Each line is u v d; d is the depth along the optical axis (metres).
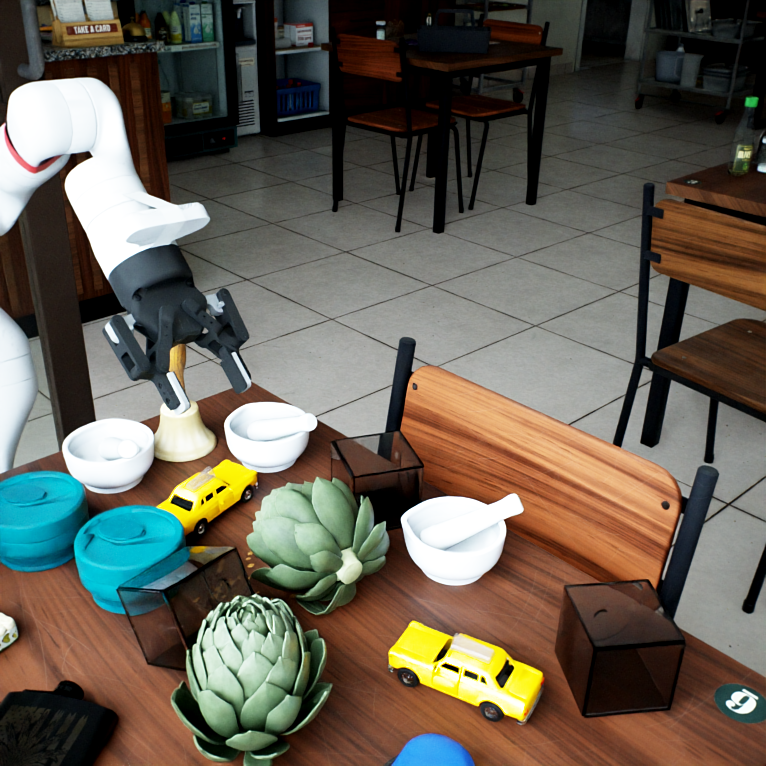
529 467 1.089
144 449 1.028
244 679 0.671
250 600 0.698
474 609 0.879
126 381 2.897
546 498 1.079
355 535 0.847
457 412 1.154
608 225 4.396
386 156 5.507
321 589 0.832
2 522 0.883
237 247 4.026
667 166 5.414
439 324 3.331
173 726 0.749
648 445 2.601
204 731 0.707
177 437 1.099
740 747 0.740
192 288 0.910
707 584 2.078
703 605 2.015
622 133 6.177
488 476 1.136
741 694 0.790
